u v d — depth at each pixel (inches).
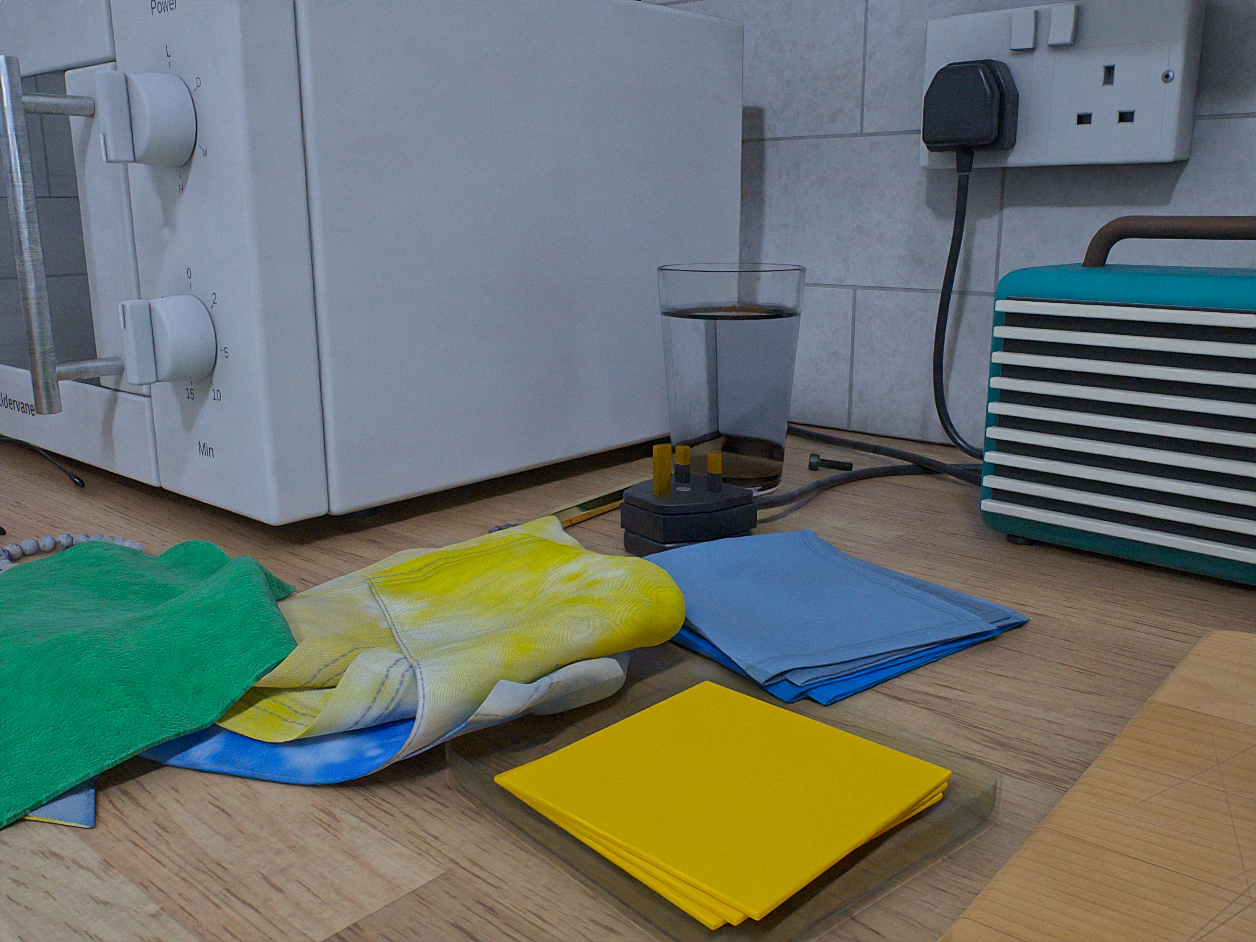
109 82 18.64
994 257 27.34
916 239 28.61
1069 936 8.29
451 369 22.41
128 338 19.61
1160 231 19.15
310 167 19.46
